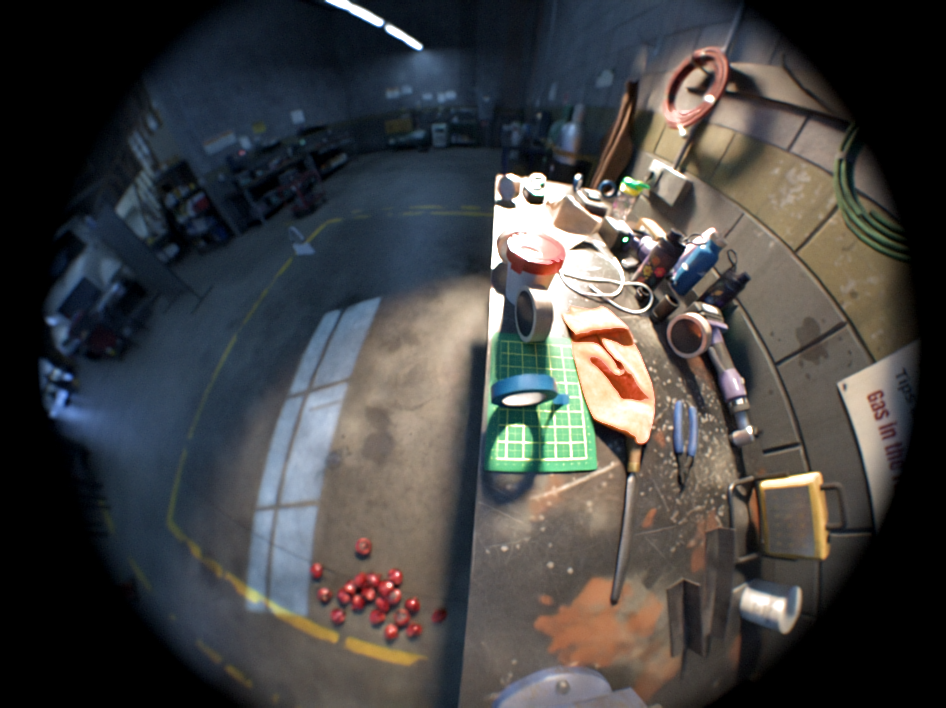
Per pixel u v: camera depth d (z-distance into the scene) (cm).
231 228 239.7
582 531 22.4
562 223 60.2
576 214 56.4
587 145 103.9
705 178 39.3
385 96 389.6
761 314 29.6
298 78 200.9
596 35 58.3
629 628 12.7
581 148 105.0
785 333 23.2
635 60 43.5
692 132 36.0
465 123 455.4
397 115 448.7
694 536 19.2
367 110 420.0
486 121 474.7
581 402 32.6
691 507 22.1
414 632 49.4
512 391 24.5
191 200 145.7
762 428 26.5
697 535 19.2
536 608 16.5
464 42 265.1
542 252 33.3
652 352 38.6
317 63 213.5
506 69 327.2
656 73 37.8
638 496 24.4
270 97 175.4
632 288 49.1
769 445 23.6
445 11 184.6
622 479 26.1
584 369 35.5
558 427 30.5
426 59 304.0
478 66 326.8
